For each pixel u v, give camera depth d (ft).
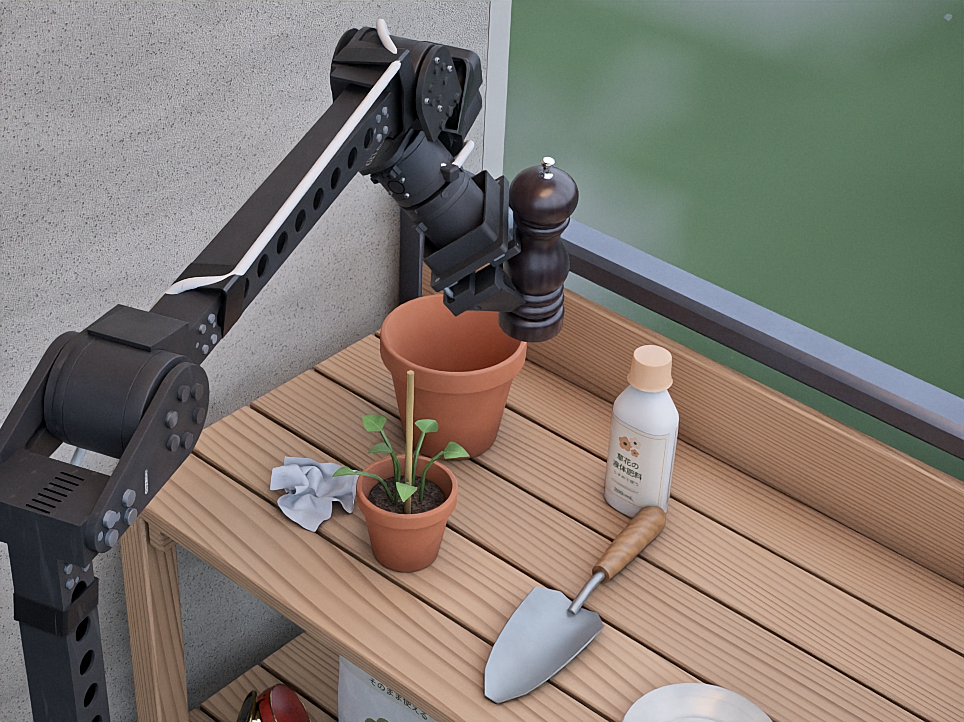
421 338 5.749
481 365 5.793
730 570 5.282
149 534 5.515
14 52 4.796
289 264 6.051
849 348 5.425
